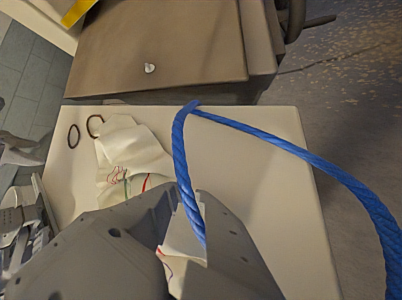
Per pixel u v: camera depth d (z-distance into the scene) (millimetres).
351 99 493
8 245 220
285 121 109
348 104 495
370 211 84
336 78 529
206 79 149
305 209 91
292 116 107
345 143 477
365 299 387
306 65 592
